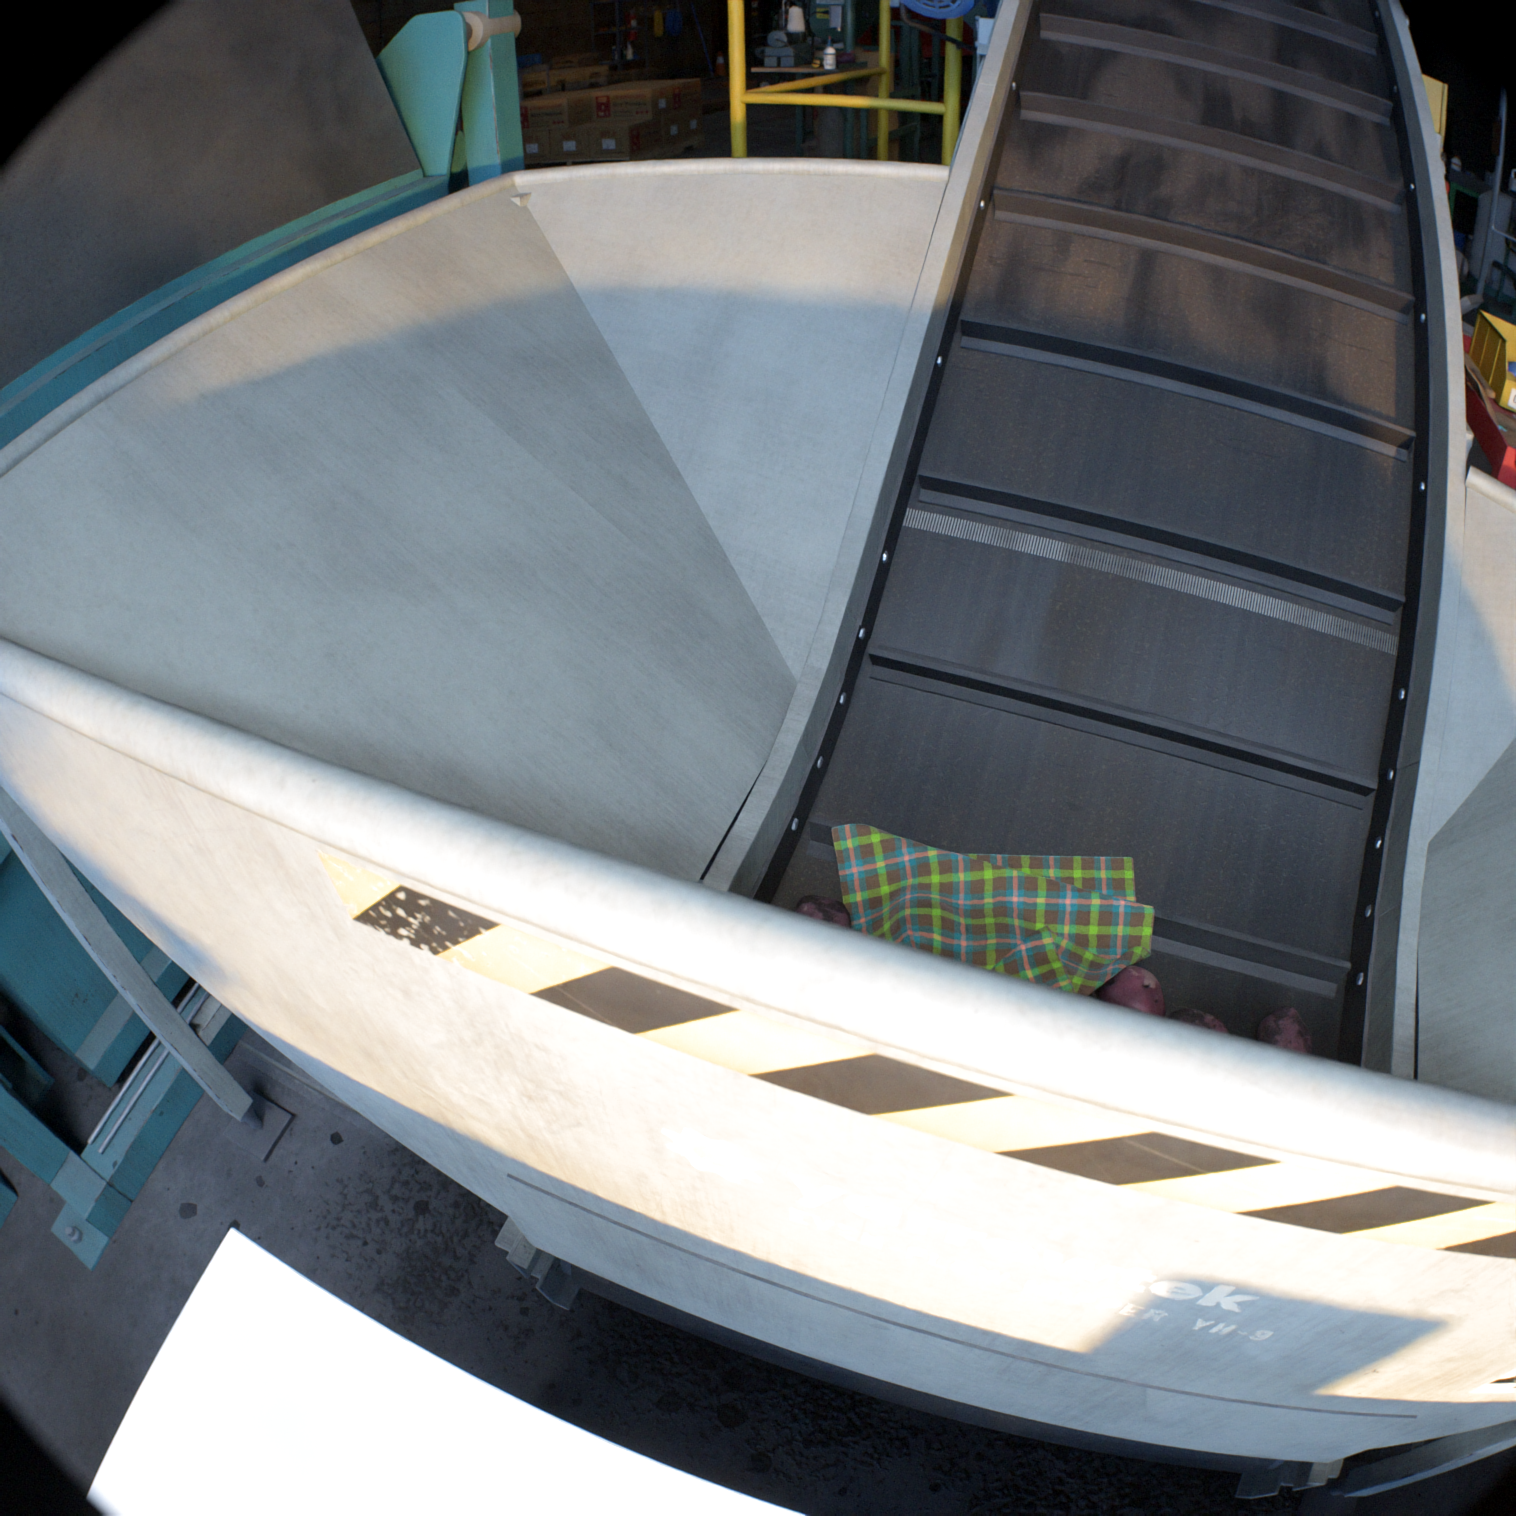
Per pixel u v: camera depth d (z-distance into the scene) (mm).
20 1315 972
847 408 1204
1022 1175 363
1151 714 1201
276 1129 1268
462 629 946
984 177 1269
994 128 1274
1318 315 1201
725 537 1212
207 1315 456
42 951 1126
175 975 1358
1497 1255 293
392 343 1027
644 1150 494
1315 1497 855
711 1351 1093
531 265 1223
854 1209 446
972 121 1212
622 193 1258
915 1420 1022
